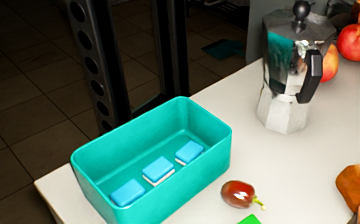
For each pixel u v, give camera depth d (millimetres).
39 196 1444
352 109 634
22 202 1415
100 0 996
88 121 1826
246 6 2700
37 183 451
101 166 449
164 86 1575
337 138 568
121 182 459
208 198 455
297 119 560
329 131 581
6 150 1625
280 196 467
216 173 467
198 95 630
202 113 491
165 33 1380
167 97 1603
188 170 407
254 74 701
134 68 2257
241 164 506
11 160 1580
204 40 2637
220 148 442
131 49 2444
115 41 1103
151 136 498
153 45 2513
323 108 630
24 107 1871
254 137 554
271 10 1912
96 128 1789
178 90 1536
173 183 395
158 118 491
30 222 1349
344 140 566
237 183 437
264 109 567
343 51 749
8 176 1510
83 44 1090
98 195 370
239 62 2424
